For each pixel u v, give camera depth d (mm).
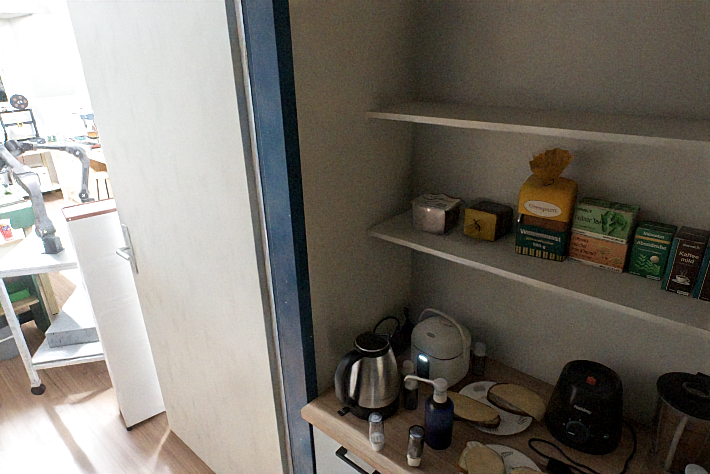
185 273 1659
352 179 1312
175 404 2205
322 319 1364
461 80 1319
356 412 1330
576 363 1252
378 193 1419
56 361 2617
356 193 1340
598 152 1139
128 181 1743
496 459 1155
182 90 1288
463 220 1454
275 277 1311
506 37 1200
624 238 1072
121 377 2274
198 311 1687
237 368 1617
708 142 793
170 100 1349
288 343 1358
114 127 1674
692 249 964
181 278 1696
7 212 3056
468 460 1142
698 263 965
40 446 2319
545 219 1154
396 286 1629
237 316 1493
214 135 1252
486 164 1349
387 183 1441
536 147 1237
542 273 1116
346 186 1300
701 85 968
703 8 928
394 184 1471
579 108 1137
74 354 2646
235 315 1501
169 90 1335
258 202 1259
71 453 2272
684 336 1140
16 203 3188
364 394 1288
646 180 1089
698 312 941
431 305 1663
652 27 992
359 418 1329
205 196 1388
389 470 1166
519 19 1165
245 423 1720
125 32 1401
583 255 1146
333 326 1412
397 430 1283
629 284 1054
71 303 2979
